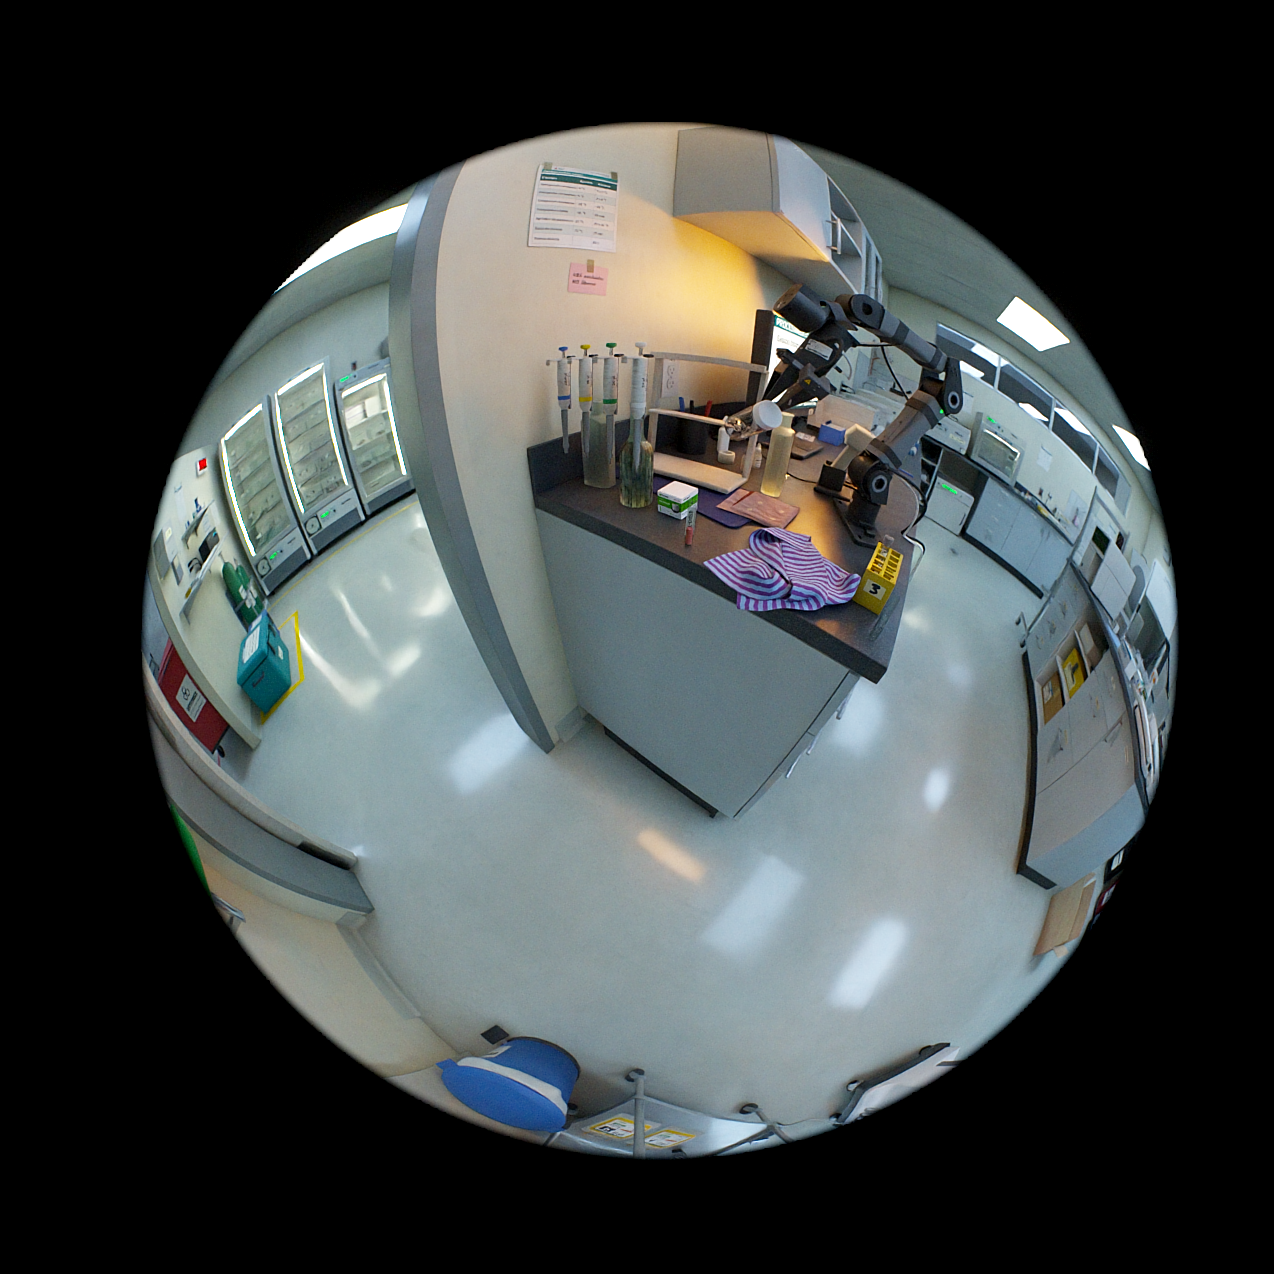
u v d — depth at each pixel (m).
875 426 1.097
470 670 1.445
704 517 0.593
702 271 0.555
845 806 1.089
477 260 0.238
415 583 1.860
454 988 0.552
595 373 0.592
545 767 1.177
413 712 1.271
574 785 1.141
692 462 0.750
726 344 0.822
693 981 0.691
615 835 1.030
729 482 0.669
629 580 0.621
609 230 0.325
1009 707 1.347
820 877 0.916
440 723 1.253
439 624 1.629
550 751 1.222
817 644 0.435
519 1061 0.294
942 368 0.328
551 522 0.674
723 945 0.778
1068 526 1.744
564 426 0.556
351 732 1.151
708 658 0.604
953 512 2.739
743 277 0.654
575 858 0.966
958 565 2.379
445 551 0.629
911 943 0.659
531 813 1.056
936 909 0.729
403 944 0.613
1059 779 0.696
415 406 0.370
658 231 0.382
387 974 0.484
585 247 0.337
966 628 1.795
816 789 1.143
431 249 0.153
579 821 1.054
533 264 0.313
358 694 1.292
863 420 1.069
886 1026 0.399
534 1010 0.566
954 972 0.468
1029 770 1.046
